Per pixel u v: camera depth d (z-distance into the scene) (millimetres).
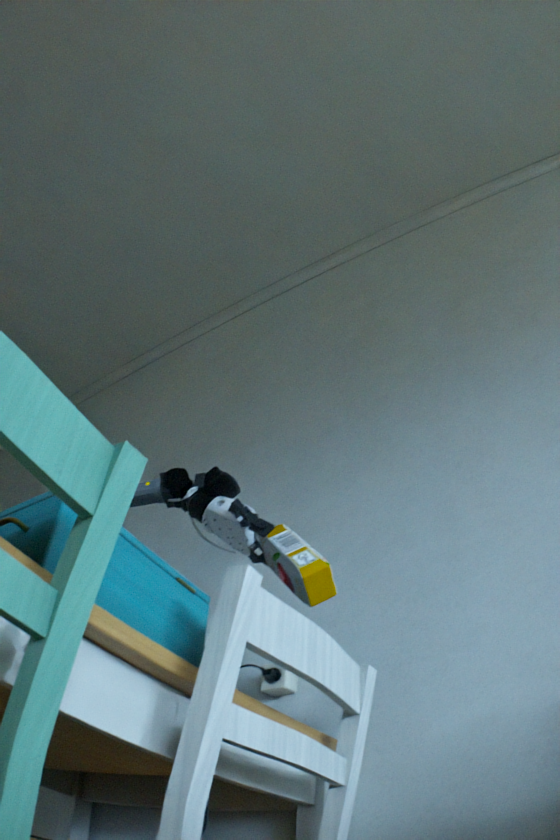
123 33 1720
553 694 903
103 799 1156
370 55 1780
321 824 804
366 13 1667
